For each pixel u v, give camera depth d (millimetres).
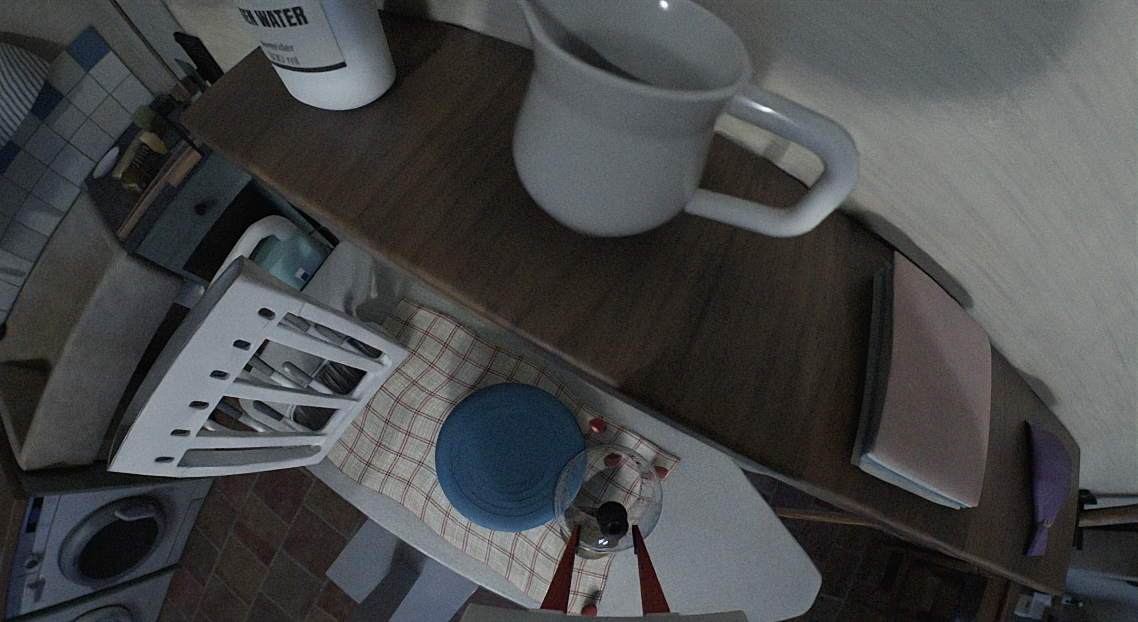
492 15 164
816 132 69
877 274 146
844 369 129
